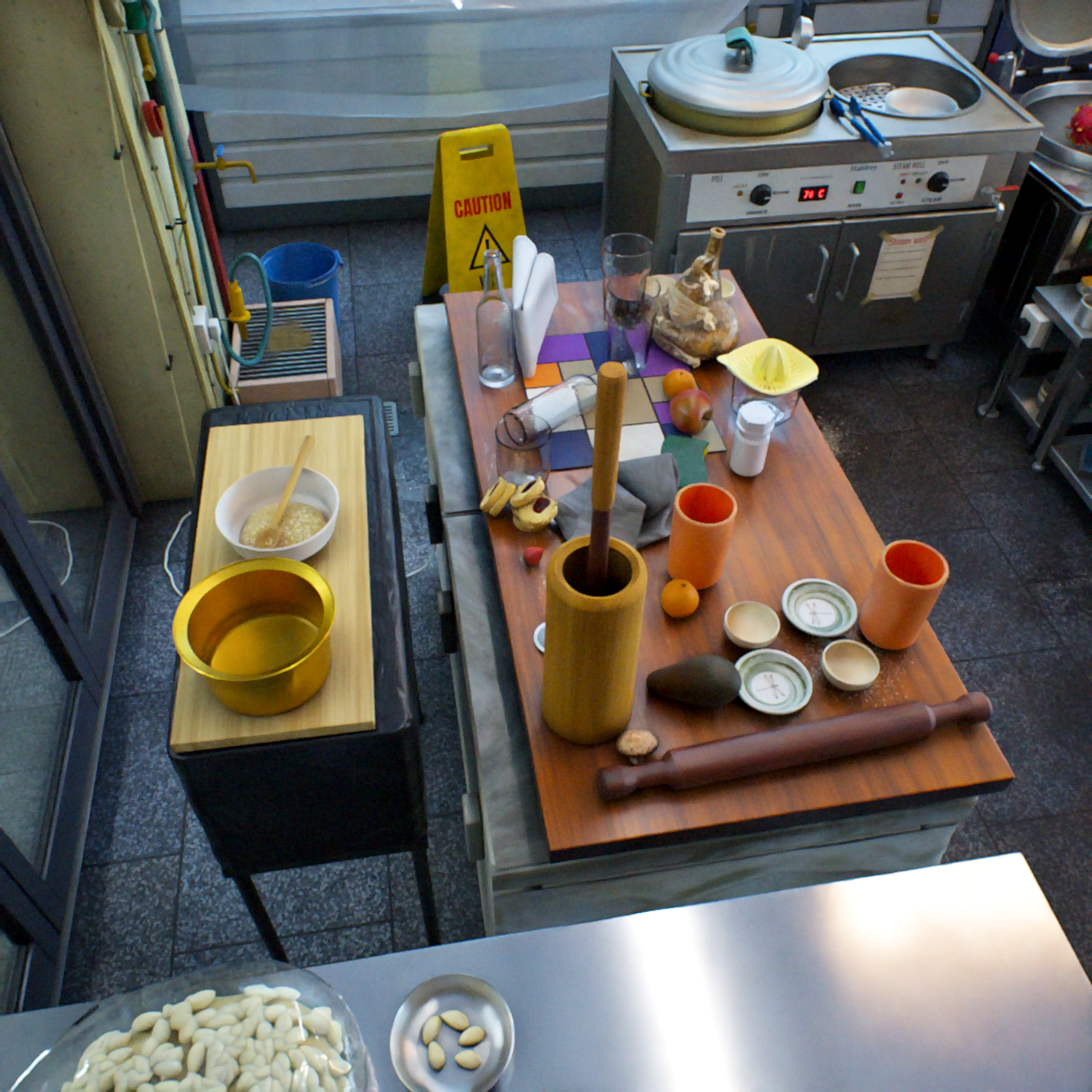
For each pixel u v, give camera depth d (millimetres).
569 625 1024
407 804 1232
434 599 2409
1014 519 2622
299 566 1134
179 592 2408
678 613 1278
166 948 1825
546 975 999
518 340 1599
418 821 1274
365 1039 956
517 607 1317
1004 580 2473
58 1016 967
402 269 3435
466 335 1743
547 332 1752
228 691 1064
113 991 1772
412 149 3495
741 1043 957
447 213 2879
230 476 1372
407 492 2667
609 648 1041
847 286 2701
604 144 3598
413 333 3174
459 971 1001
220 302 2808
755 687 1222
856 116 2559
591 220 3683
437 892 1904
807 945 1023
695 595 1282
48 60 1832
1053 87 2955
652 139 2524
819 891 1062
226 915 1869
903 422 2894
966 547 2550
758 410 1443
